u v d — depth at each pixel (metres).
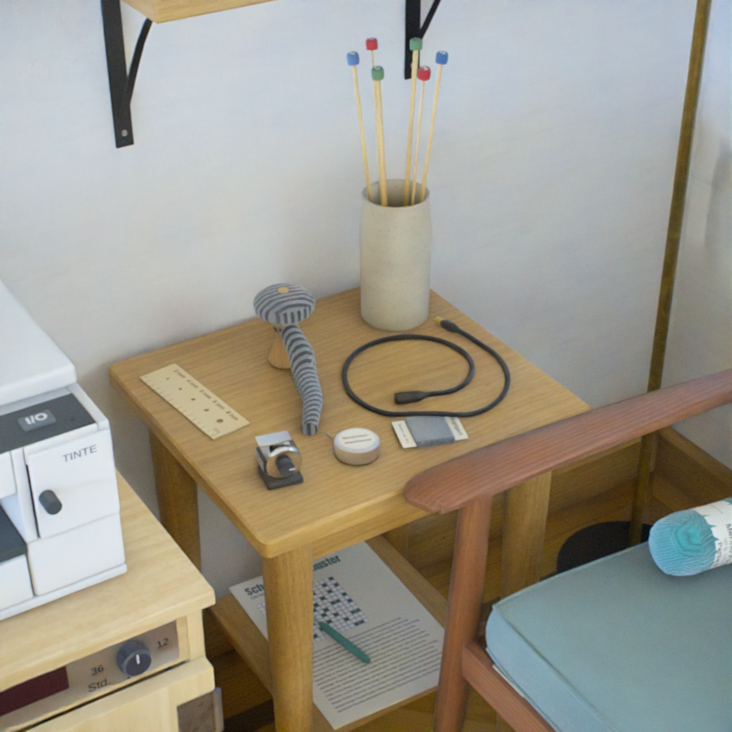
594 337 2.238
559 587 1.576
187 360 1.733
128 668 1.212
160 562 1.252
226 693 2.025
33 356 1.182
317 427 1.594
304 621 1.581
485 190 1.965
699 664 1.474
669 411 1.620
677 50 2.039
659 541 1.579
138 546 1.270
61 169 1.600
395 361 1.731
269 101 1.707
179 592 1.219
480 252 2.016
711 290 2.228
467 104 1.875
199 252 1.755
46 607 1.204
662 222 2.197
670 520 1.581
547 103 1.951
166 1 1.230
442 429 1.595
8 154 1.557
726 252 2.173
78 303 1.695
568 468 2.334
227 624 1.896
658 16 1.987
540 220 2.051
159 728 1.268
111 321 1.732
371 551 2.018
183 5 1.240
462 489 1.490
